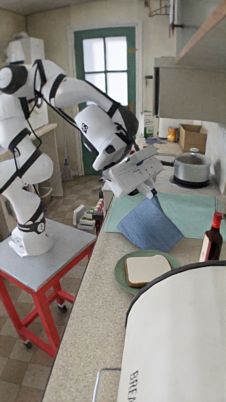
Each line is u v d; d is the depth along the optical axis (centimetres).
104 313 55.5
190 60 52.4
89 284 62.5
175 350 31.0
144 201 70.2
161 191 103.2
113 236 78.2
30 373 137.2
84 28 237.6
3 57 212.8
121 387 36.5
